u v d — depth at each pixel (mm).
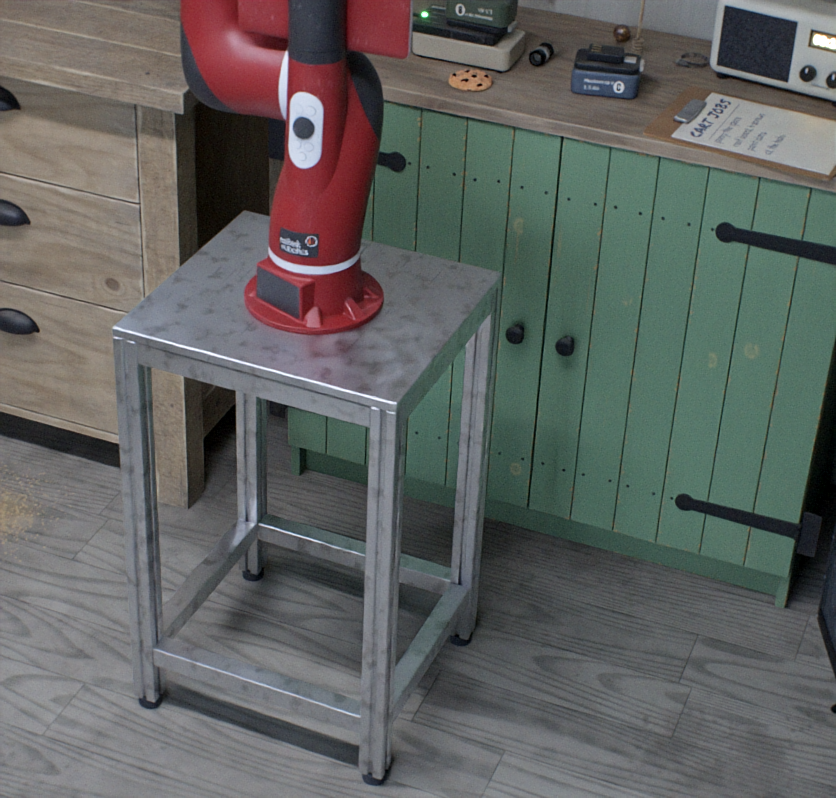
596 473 3307
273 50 2574
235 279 2766
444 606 3078
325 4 2433
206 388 3515
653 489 3278
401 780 2925
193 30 2598
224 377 2601
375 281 2759
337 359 2588
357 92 2563
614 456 3273
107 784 2889
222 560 3155
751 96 3083
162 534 3433
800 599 3354
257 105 2610
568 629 3255
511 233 3117
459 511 3045
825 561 3453
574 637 3237
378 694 2799
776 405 3094
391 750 2980
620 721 3062
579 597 3331
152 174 3124
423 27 3126
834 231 2892
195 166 3330
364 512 3518
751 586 3368
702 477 3225
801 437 3107
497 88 3064
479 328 2850
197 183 3355
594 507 3348
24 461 3610
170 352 2619
